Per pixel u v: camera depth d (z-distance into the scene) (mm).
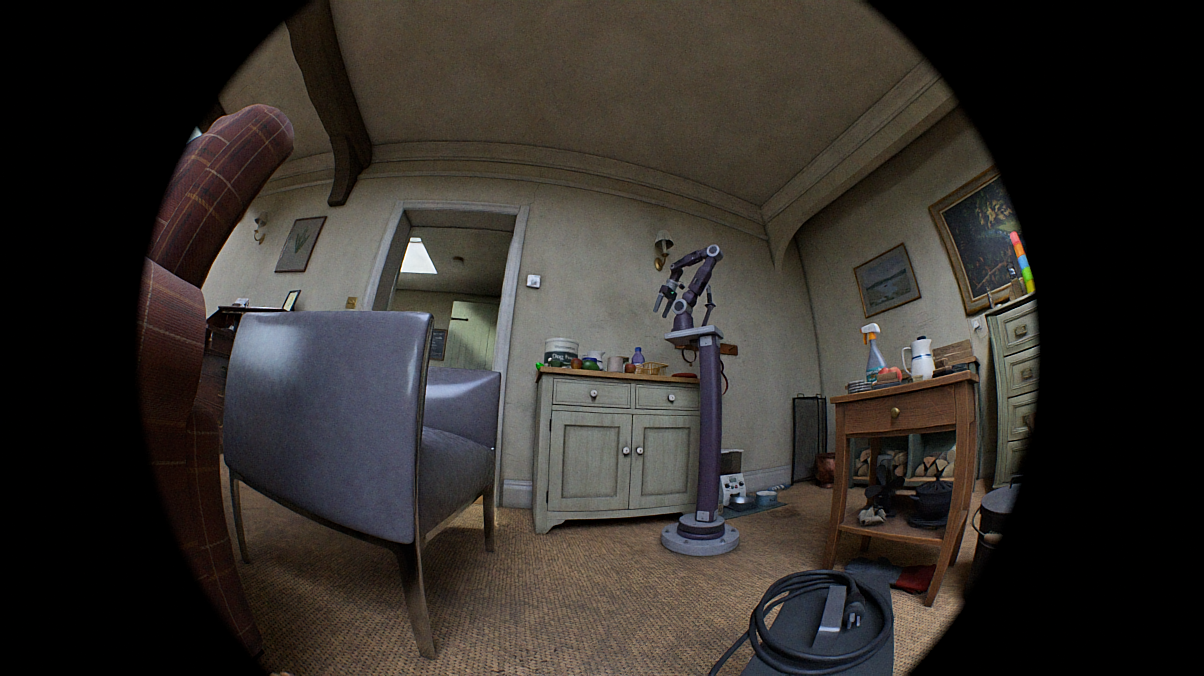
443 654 372
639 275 2167
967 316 889
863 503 1166
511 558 950
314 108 1168
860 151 1332
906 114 756
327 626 298
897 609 271
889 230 1558
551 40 1163
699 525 1088
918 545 486
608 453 1407
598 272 2098
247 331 435
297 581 386
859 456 1635
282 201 1616
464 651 401
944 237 990
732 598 638
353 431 425
